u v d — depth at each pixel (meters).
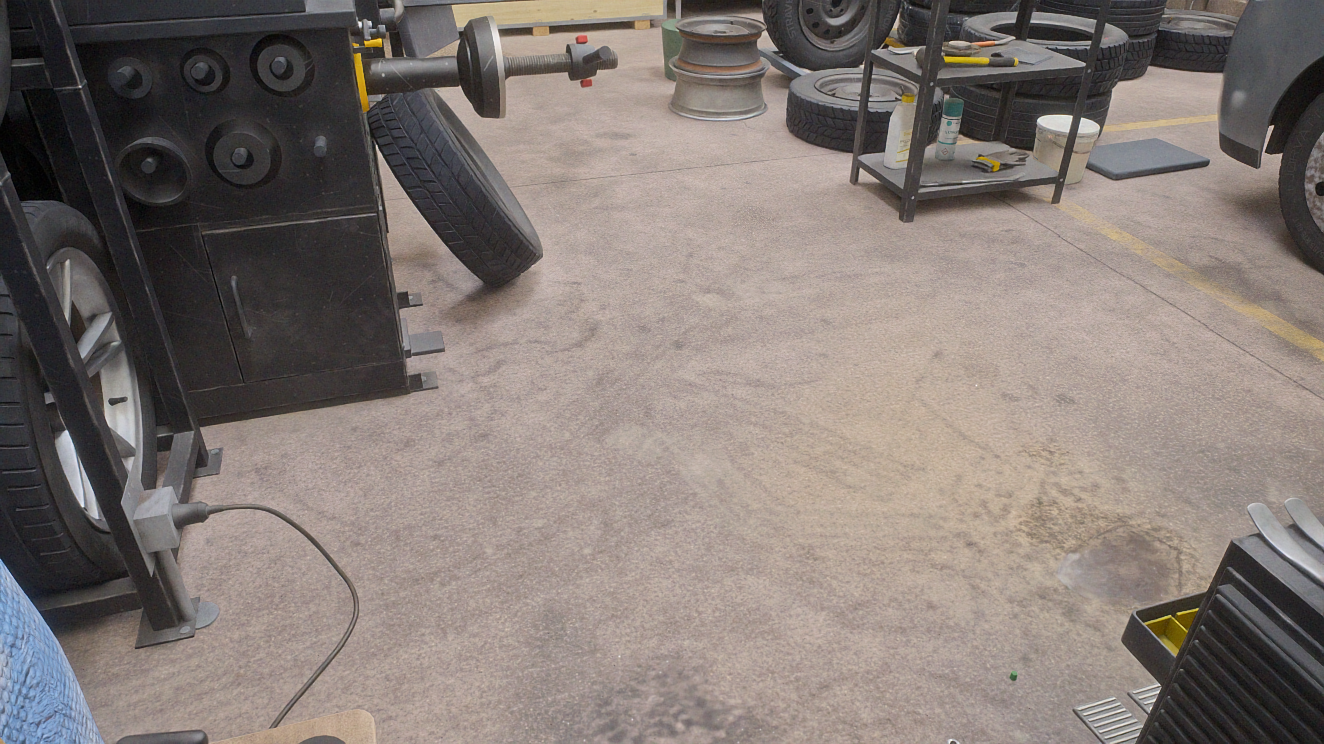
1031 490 1.809
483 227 2.210
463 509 1.755
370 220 1.834
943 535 1.699
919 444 1.936
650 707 1.377
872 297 2.498
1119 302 2.480
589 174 3.288
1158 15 4.283
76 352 1.240
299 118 1.698
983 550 1.666
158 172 1.665
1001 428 1.986
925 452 1.912
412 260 2.682
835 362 2.213
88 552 1.338
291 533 1.696
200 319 1.841
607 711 1.371
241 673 1.426
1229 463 1.884
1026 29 3.095
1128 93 4.219
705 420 2.007
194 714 1.362
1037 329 2.353
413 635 1.492
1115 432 1.975
